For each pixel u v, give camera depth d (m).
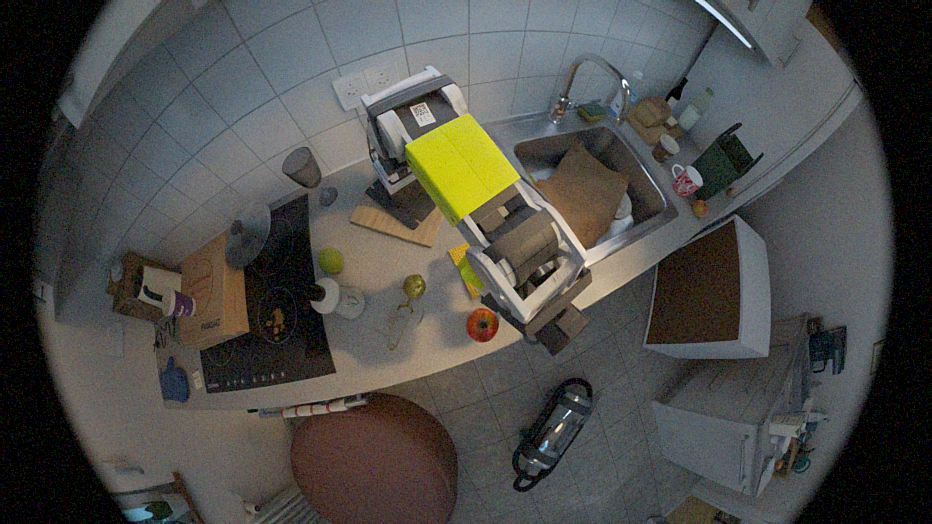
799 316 0.414
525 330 0.179
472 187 0.180
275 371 0.418
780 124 0.256
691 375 1.060
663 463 0.853
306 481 0.633
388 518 0.591
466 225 0.184
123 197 0.188
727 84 0.415
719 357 0.747
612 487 0.851
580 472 0.938
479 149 0.184
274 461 0.721
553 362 1.229
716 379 0.764
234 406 0.370
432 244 0.530
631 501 0.763
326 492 0.623
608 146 0.738
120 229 0.221
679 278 1.096
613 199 0.705
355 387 0.423
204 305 0.391
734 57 0.313
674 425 0.826
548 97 0.649
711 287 0.797
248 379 0.402
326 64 0.342
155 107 0.150
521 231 0.174
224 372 0.398
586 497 0.848
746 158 0.457
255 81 0.284
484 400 1.163
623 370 1.176
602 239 0.719
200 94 0.219
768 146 0.349
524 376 1.207
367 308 0.487
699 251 0.970
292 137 0.455
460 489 0.939
